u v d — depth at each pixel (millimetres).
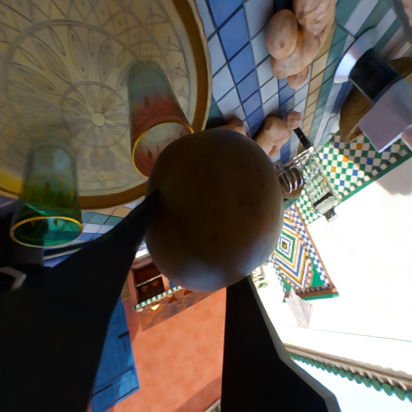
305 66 176
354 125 332
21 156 138
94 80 127
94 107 143
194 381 3112
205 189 65
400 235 1468
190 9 109
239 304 94
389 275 1605
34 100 113
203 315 3743
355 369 2063
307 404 53
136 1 101
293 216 2764
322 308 2534
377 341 1793
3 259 146
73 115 138
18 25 81
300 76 192
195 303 3801
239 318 91
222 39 152
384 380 1722
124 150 202
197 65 157
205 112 197
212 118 237
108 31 107
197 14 112
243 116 262
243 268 66
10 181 144
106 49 115
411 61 252
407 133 198
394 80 200
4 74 93
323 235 2344
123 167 224
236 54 172
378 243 1670
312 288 2600
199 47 138
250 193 64
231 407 74
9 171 141
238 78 198
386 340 1697
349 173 1848
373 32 211
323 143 544
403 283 1491
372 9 187
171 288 3270
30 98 111
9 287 134
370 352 1885
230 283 70
